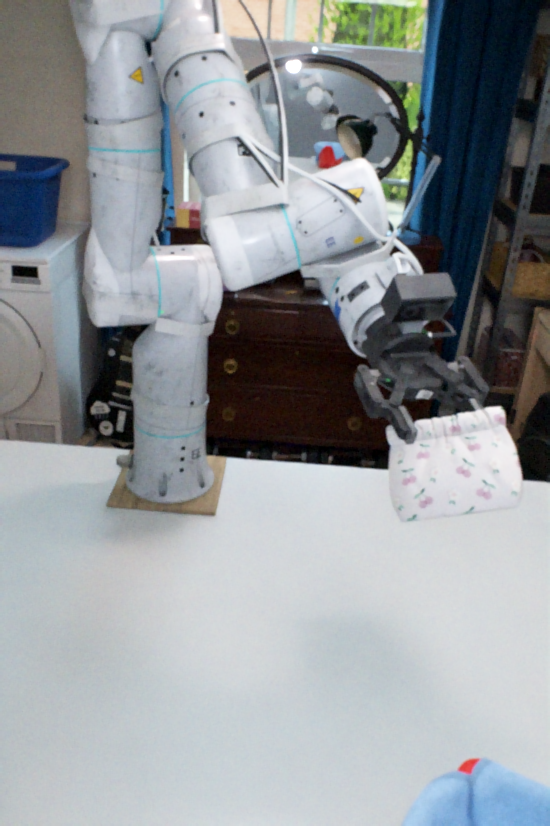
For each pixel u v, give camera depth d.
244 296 2.451
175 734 0.843
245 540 1.183
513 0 2.454
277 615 1.032
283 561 1.141
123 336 2.863
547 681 0.953
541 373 2.730
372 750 0.841
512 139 2.770
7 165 2.926
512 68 2.558
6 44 2.726
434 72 2.597
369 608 1.057
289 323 2.484
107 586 1.063
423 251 2.645
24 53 2.737
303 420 2.650
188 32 0.887
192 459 1.249
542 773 0.827
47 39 2.713
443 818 0.615
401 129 2.506
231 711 0.878
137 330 2.837
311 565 1.137
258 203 0.830
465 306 2.944
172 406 1.184
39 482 1.295
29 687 0.889
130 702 0.879
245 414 2.648
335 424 2.652
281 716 0.876
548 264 2.653
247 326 2.495
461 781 0.633
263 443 2.795
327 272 0.878
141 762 0.807
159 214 1.074
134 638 0.974
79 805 0.757
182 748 0.827
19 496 1.252
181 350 1.146
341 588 1.093
